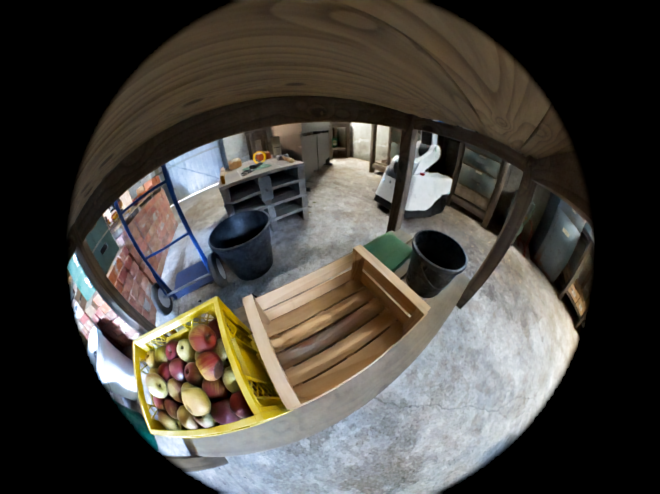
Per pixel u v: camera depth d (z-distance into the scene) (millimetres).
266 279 837
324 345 443
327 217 1291
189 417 114
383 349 422
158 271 785
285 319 510
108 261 251
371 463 187
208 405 149
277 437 217
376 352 417
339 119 380
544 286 521
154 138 139
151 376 122
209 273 723
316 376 375
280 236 1122
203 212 1575
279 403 274
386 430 297
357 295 578
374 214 1318
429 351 512
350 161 2941
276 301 464
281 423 255
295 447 254
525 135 83
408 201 1109
